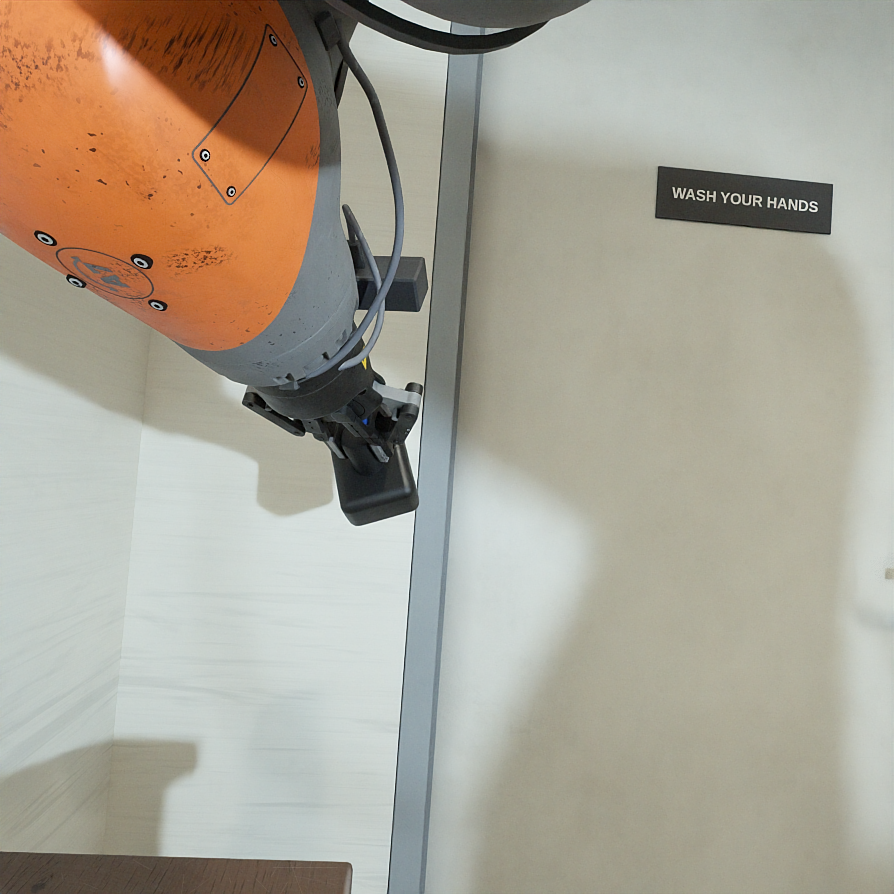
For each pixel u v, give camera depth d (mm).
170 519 748
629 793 879
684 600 894
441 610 831
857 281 930
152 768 736
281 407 366
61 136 165
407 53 788
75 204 182
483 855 862
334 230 268
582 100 912
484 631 874
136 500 746
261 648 749
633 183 912
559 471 889
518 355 891
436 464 768
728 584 900
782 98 933
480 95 861
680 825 882
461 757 865
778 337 918
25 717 555
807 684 902
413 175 783
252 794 743
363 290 400
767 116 930
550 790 872
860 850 898
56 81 157
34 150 168
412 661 757
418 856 749
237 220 207
